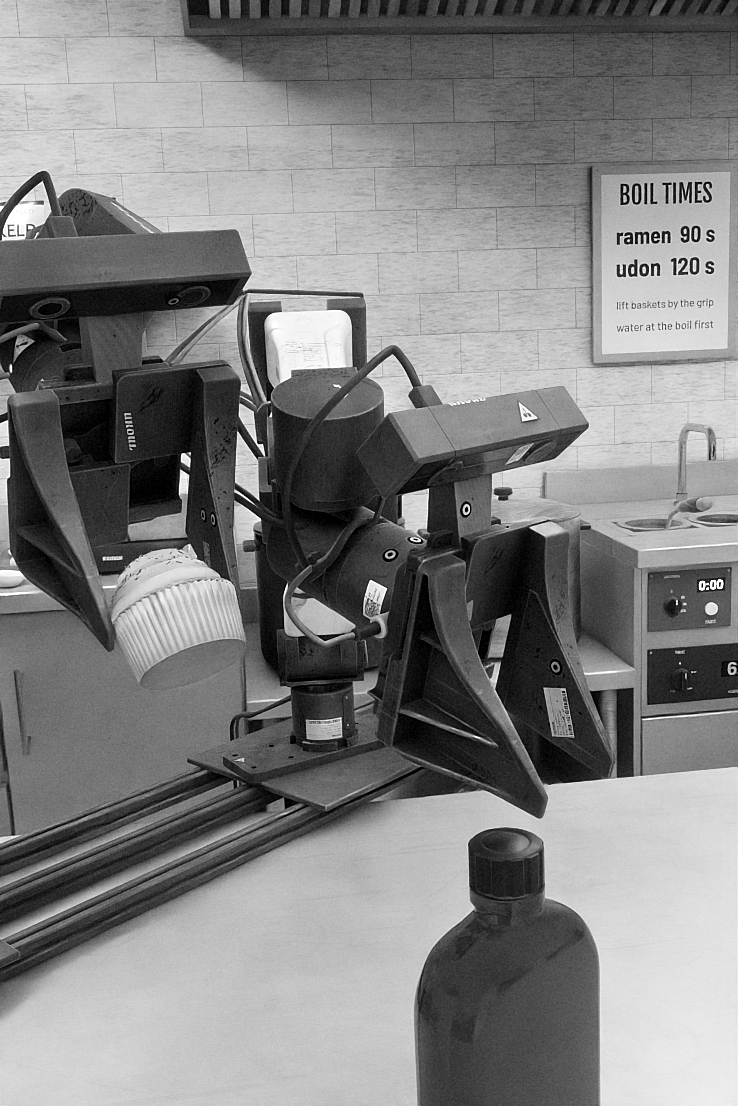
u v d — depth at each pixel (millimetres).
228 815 987
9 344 603
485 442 479
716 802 987
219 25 2459
